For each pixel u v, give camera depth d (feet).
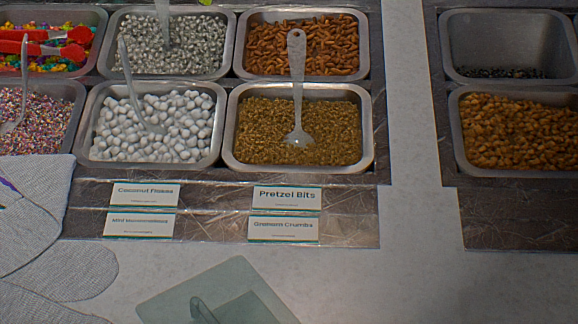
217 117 4.349
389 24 4.788
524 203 3.863
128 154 4.294
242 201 3.954
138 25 4.901
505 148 4.121
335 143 4.204
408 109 4.319
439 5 4.874
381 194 3.947
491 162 4.047
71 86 4.565
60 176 4.024
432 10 4.846
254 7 4.967
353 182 3.998
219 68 4.759
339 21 4.827
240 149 4.232
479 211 3.845
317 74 4.589
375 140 4.176
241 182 4.022
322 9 4.912
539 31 4.837
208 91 4.513
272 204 3.925
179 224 3.879
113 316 3.566
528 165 4.094
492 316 3.475
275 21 4.945
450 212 3.855
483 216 3.824
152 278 3.688
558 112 4.309
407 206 3.891
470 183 3.958
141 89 4.549
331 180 4.013
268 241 3.782
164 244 3.810
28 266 3.743
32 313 3.576
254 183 4.018
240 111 4.484
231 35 4.791
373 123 4.263
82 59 4.673
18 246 3.795
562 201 3.860
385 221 3.838
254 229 3.831
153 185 4.040
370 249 3.736
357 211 3.880
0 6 5.077
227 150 4.188
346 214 3.860
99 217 3.929
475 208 3.858
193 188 4.022
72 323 3.521
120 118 4.433
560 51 4.732
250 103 4.459
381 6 4.902
